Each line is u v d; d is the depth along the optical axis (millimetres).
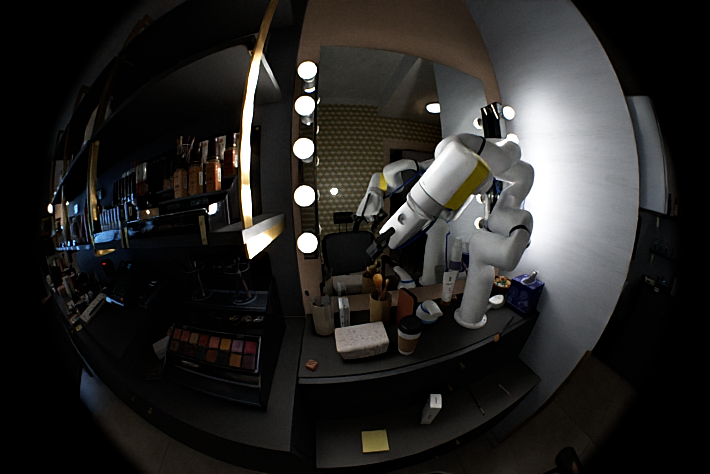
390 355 428
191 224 229
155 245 217
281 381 328
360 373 372
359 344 416
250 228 278
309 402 357
